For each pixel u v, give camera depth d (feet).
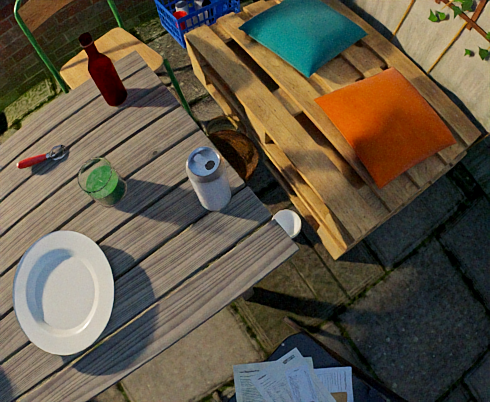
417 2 3.973
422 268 4.447
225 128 5.274
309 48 4.192
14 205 2.318
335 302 4.314
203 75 5.265
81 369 1.890
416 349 4.037
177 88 4.446
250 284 2.114
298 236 4.649
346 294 4.350
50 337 1.900
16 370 1.851
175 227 2.253
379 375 3.934
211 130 5.236
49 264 2.133
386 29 4.849
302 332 3.746
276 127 4.184
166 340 1.982
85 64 3.974
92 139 2.519
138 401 3.821
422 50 4.460
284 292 4.374
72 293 2.063
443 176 4.968
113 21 5.833
